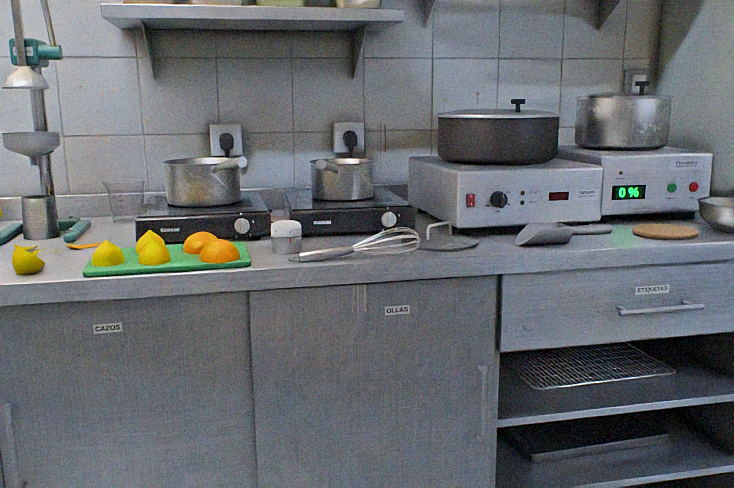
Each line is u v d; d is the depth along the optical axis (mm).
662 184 1678
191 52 1817
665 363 1812
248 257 1304
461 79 1986
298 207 1556
